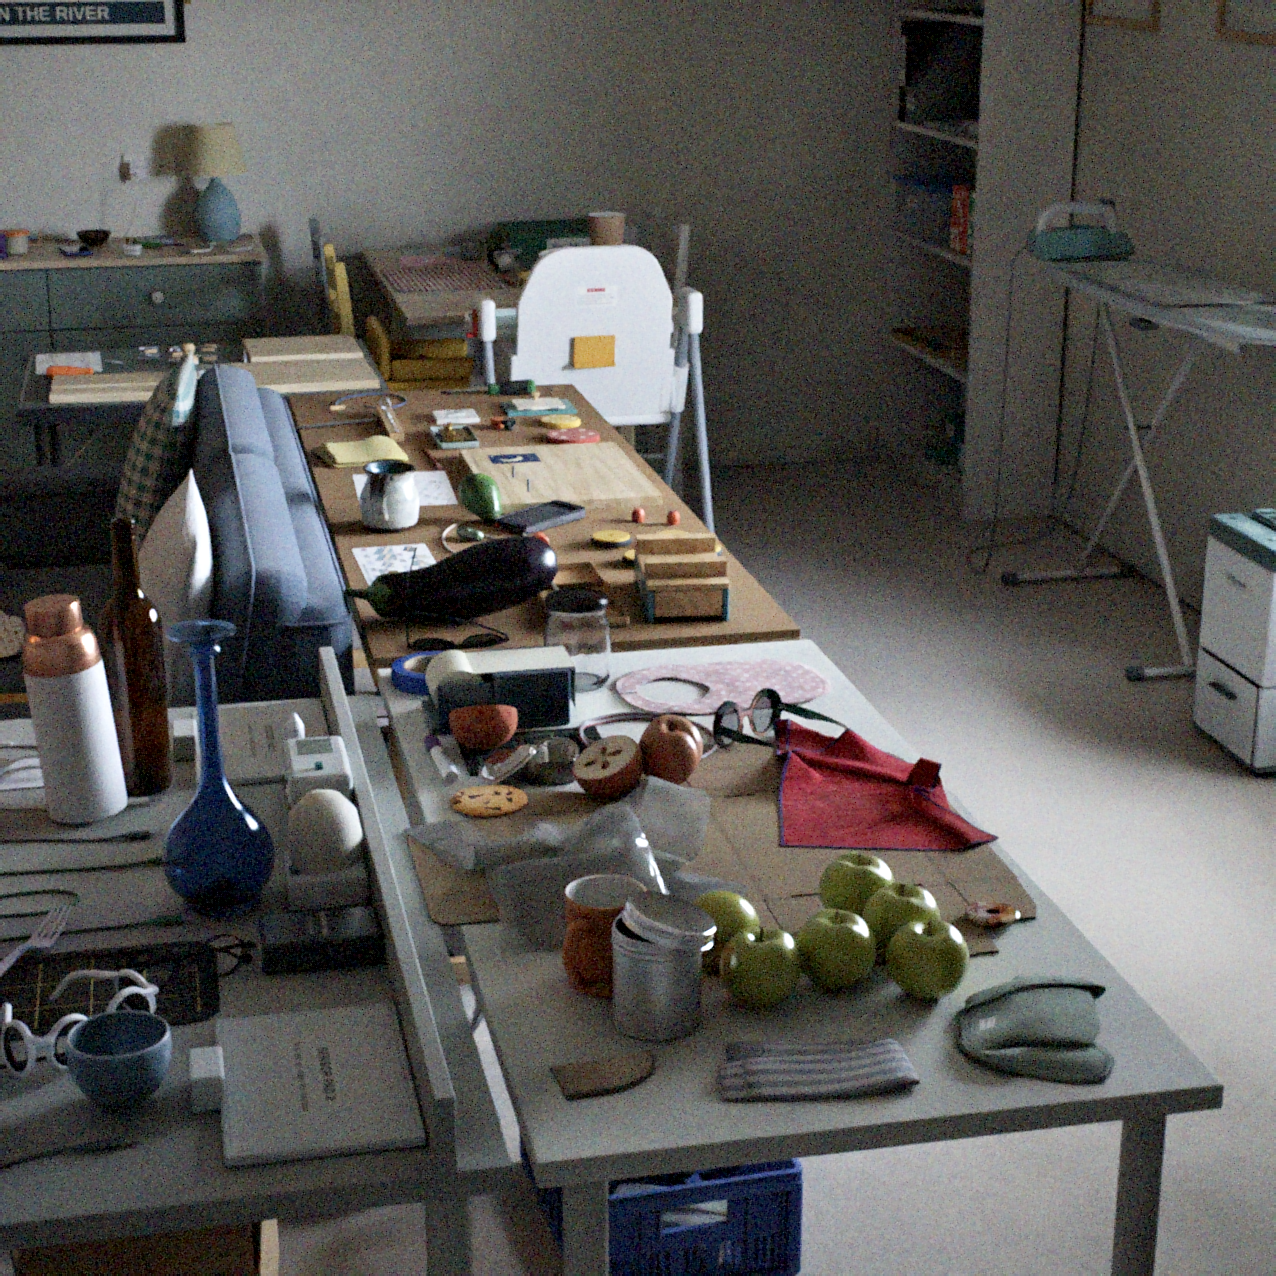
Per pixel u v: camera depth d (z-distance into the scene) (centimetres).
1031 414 659.3
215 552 337.1
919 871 241.9
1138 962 386.2
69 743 250.9
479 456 418.6
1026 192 638.4
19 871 241.9
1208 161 560.5
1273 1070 350.3
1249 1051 356.2
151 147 662.8
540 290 518.0
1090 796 458.4
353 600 340.4
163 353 535.6
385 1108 192.6
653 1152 188.3
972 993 215.3
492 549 323.1
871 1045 202.9
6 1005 204.4
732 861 244.4
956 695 517.2
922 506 680.5
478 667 284.7
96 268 627.2
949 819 252.9
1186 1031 362.5
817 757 271.6
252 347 533.2
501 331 543.5
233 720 284.6
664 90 689.9
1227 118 549.2
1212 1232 307.5
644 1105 195.2
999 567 617.6
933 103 686.6
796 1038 206.8
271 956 218.2
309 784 245.8
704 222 704.9
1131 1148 203.4
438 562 325.7
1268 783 465.1
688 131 695.3
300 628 314.8
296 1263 300.6
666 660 310.7
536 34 676.6
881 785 265.2
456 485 404.9
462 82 676.2
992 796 458.4
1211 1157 326.0
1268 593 454.6
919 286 722.4
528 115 683.3
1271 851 431.6
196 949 224.0
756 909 232.7
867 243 718.4
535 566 322.8
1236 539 466.7
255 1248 301.3
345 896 232.6
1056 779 467.3
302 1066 199.6
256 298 639.0
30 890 238.0
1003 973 219.4
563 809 258.6
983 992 212.9
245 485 360.1
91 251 632.6
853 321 725.3
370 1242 305.3
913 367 730.3
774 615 330.4
